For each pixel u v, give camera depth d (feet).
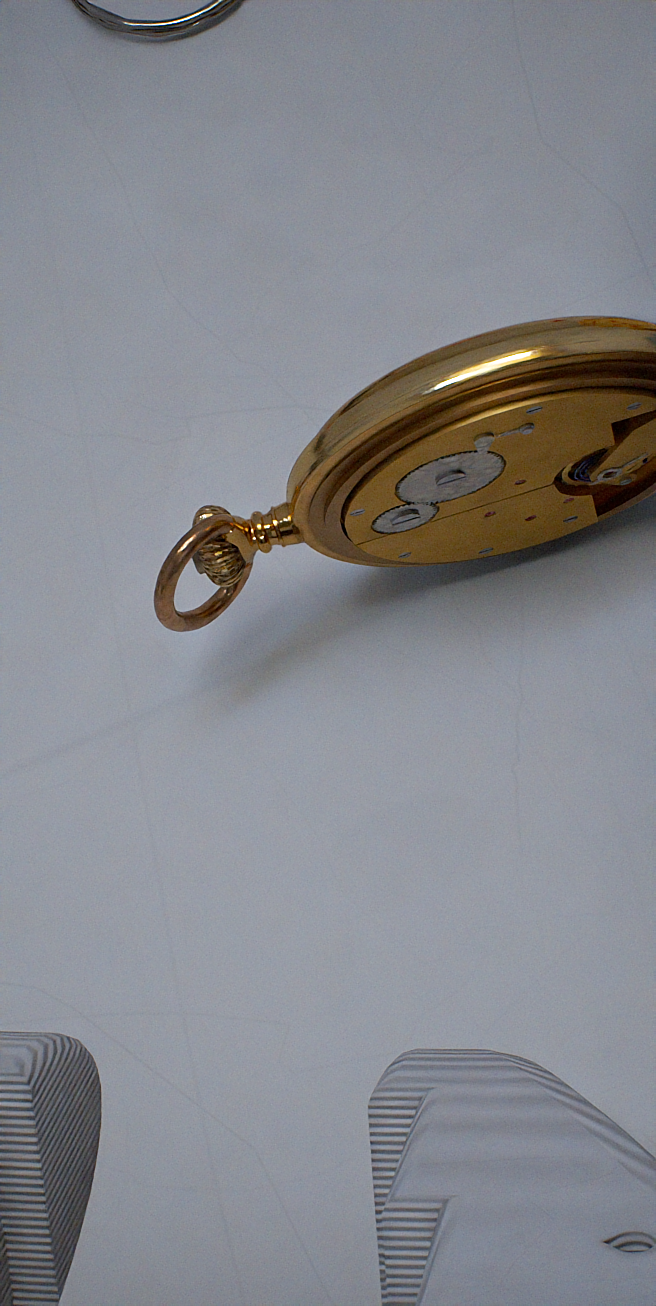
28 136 0.783
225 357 0.751
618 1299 0.284
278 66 0.775
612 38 0.759
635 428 0.649
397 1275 0.314
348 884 0.701
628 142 0.748
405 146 0.760
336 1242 0.674
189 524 0.738
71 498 0.746
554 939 0.687
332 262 0.753
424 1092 0.343
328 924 0.699
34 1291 0.366
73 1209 0.373
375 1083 0.684
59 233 0.771
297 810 0.709
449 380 0.614
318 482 0.644
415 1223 0.312
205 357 0.752
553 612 0.712
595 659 0.707
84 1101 0.379
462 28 0.768
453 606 0.718
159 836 0.714
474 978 0.688
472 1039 0.683
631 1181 0.310
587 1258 0.293
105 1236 0.685
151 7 0.788
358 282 0.750
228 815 0.712
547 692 0.706
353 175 0.760
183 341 0.754
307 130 0.767
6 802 0.724
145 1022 0.700
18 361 0.762
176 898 0.708
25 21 0.795
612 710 0.702
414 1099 0.343
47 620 0.737
